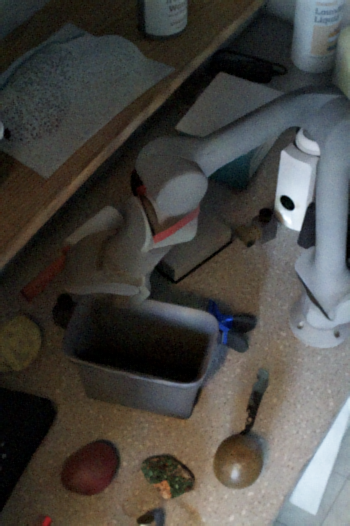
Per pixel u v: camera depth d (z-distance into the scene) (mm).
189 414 1310
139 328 1325
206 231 1485
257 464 1206
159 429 1314
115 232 1204
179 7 1191
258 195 1627
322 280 1320
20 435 1251
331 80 1849
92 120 1116
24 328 1353
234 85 1673
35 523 1201
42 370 1384
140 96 1146
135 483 1256
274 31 1966
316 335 1402
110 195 1630
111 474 1216
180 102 1801
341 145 1063
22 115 1062
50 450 1291
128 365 1384
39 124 1061
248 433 1308
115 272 1171
